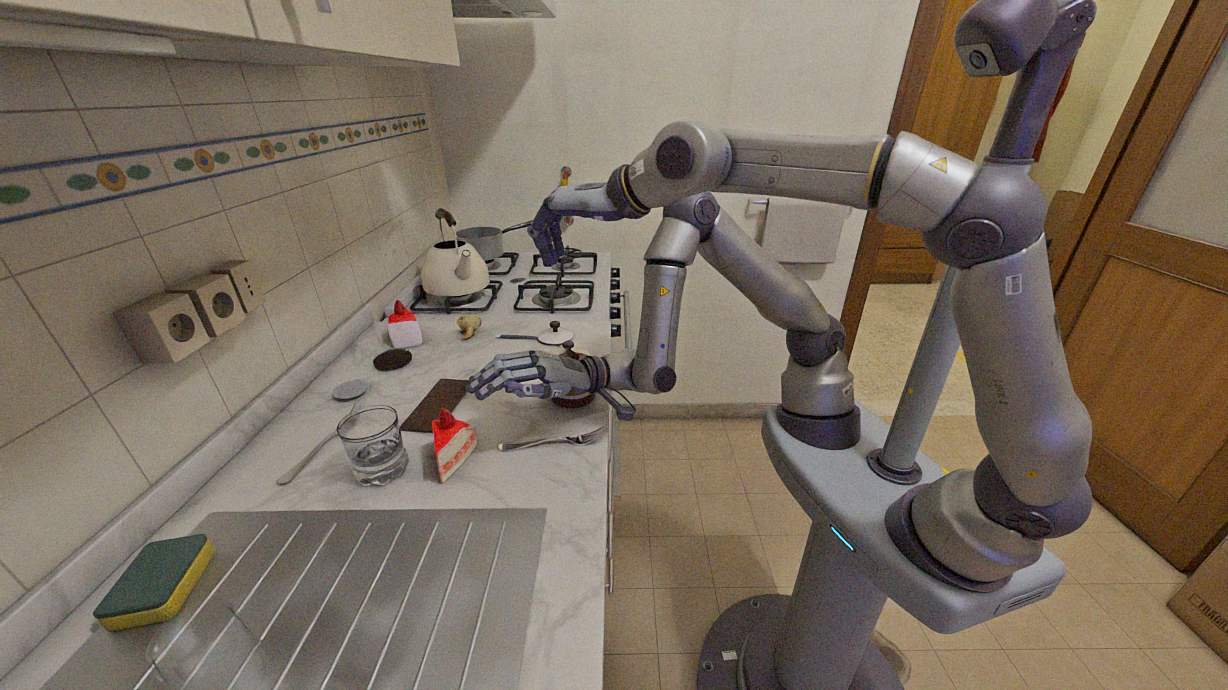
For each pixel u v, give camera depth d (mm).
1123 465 1759
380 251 1252
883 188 450
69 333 544
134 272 617
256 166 821
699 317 2058
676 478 1956
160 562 555
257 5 405
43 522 519
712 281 1979
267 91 852
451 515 656
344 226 1088
